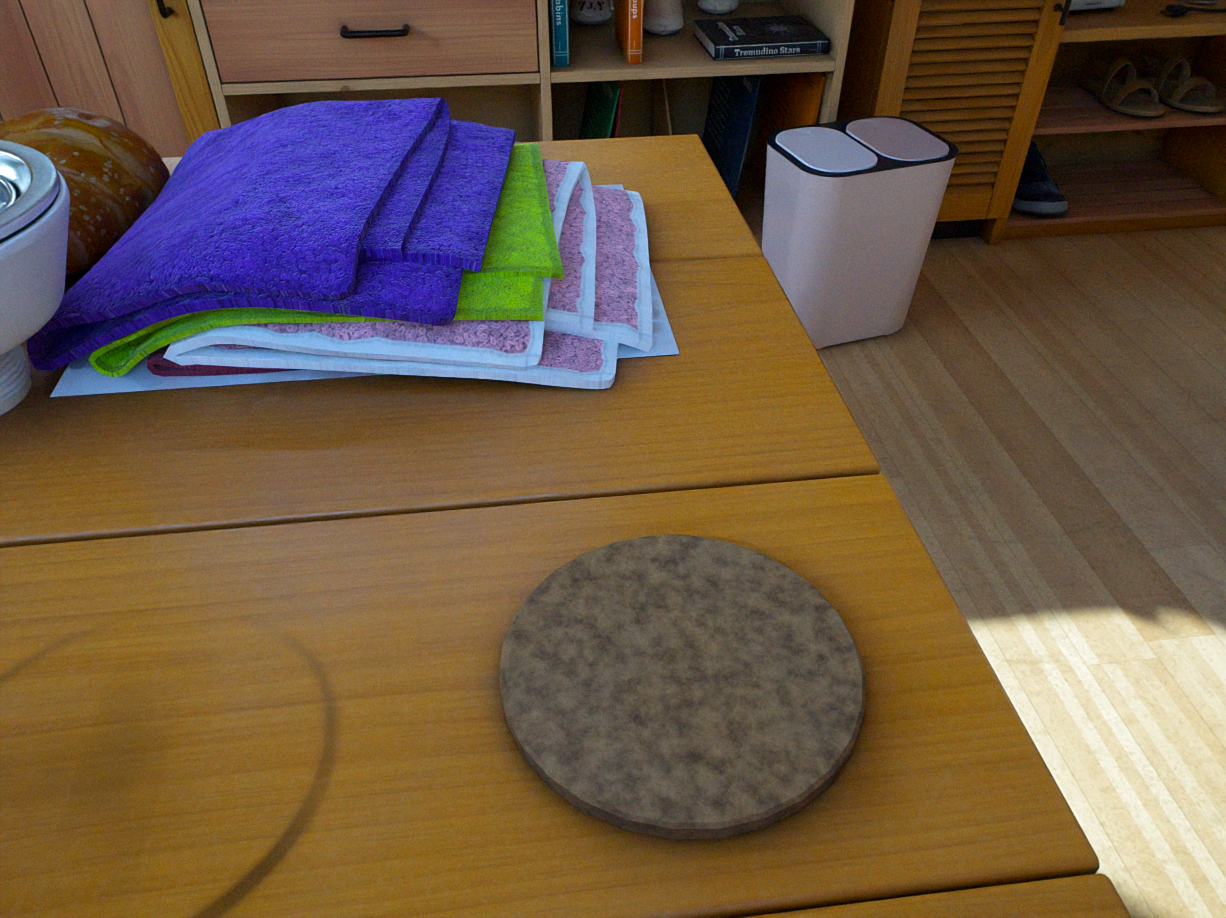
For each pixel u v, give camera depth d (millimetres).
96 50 1535
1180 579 1308
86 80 1561
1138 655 1205
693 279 422
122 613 269
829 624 257
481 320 352
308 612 269
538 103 1768
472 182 401
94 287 352
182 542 291
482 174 409
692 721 232
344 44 1568
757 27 1758
